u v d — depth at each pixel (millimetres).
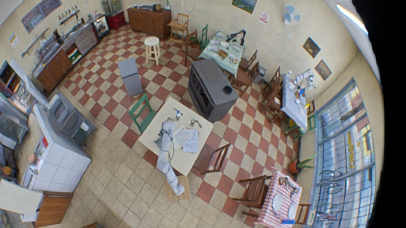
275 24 1748
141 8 3179
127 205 2064
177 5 2854
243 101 2868
